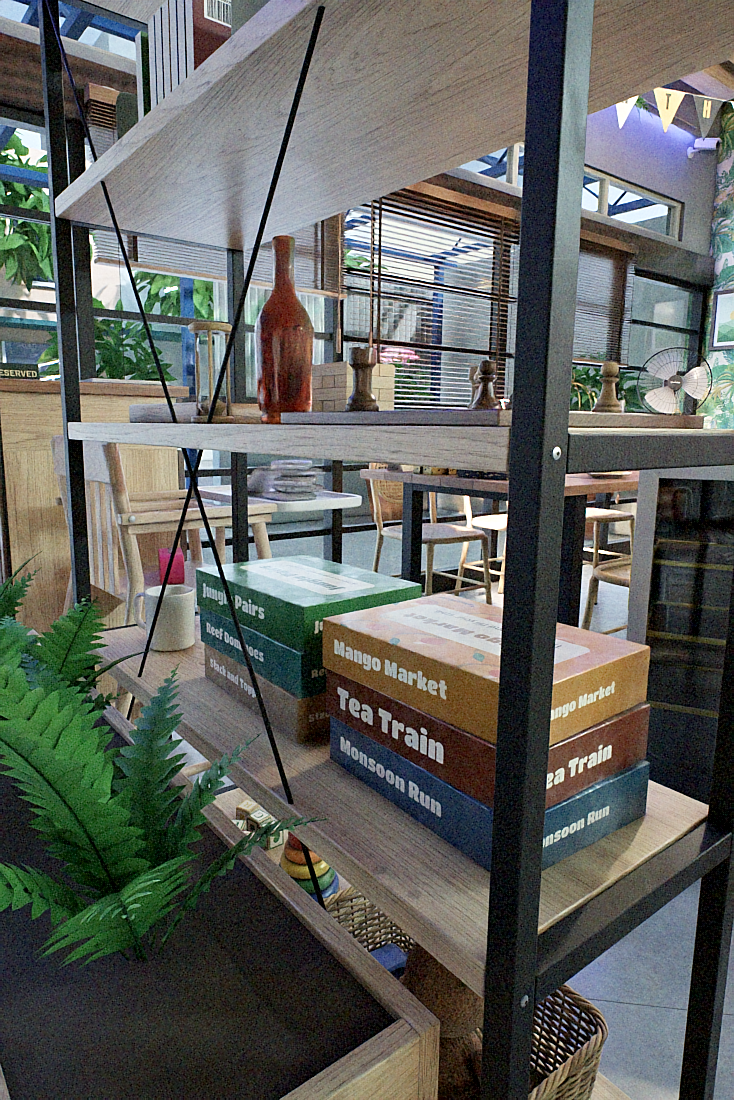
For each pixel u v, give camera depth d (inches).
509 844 17.81
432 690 24.68
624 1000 44.57
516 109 28.10
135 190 38.38
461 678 23.53
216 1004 20.63
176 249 105.18
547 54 14.79
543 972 19.03
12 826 29.59
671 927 51.13
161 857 23.40
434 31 22.61
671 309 219.00
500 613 30.47
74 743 24.03
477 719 23.14
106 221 44.35
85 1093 17.85
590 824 24.35
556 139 14.82
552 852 23.25
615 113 167.70
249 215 42.76
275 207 41.13
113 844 20.85
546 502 16.22
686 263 192.37
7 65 89.07
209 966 22.07
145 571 67.27
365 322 273.00
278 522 257.61
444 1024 27.32
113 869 21.31
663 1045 41.35
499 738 17.74
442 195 132.69
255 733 33.18
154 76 37.94
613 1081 39.03
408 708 25.76
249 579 36.62
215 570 38.77
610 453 17.52
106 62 97.87
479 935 20.16
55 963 22.13
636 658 25.50
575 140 15.08
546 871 23.10
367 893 23.19
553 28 14.62
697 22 21.96
